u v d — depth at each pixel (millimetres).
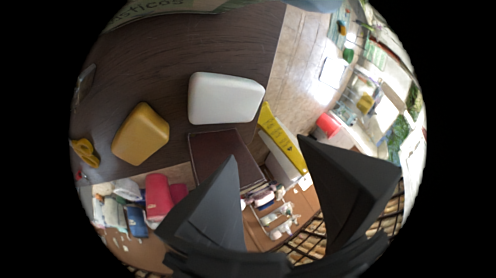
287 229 1553
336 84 1804
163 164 172
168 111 114
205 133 166
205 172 120
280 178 2315
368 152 1717
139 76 64
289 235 1630
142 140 87
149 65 64
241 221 70
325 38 815
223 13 60
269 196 1965
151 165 156
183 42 68
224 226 51
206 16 56
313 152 56
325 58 1094
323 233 1329
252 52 109
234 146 165
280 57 896
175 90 101
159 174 1262
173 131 138
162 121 108
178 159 185
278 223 1838
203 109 106
